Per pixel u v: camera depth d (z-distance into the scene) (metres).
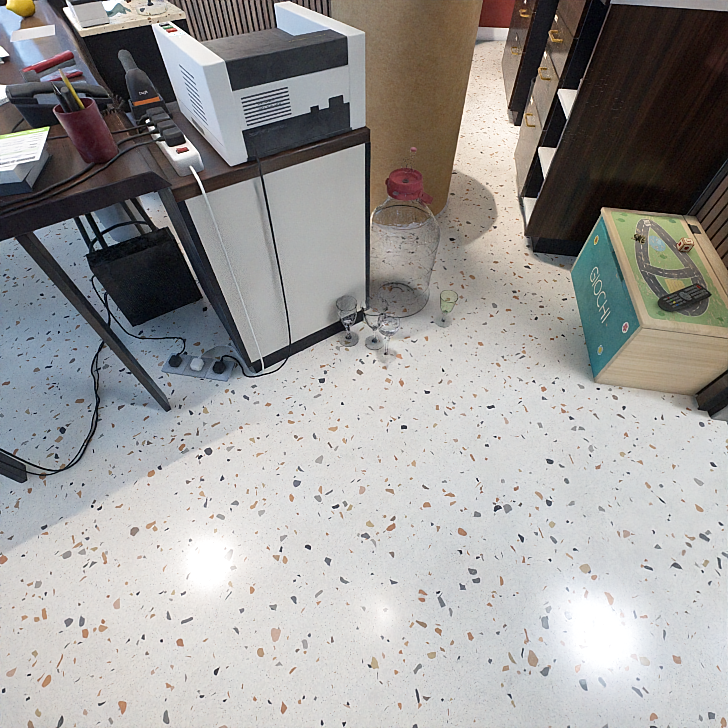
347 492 1.108
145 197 2.047
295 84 0.783
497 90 2.897
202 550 1.019
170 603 0.946
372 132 1.524
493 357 1.391
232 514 1.074
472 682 0.851
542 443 1.192
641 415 1.246
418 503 1.088
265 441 1.204
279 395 1.304
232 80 0.717
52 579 0.977
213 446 1.195
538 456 1.167
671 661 0.866
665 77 1.151
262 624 0.920
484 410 1.263
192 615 0.931
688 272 1.197
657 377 1.241
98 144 0.723
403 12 1.201
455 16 1.239
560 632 0.904
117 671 0.865
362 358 1.393
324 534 1.041
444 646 0.891
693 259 1.234
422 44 1.270
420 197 1.168
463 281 1.630
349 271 1.249
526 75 2.291
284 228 0.997
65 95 0.643
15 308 1.562
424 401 1.285
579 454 1.169
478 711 0.821
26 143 0.707
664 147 1.303
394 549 1.017
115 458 1.174
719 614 0.918
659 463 1.148
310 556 1.009
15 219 0.659
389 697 0.837
